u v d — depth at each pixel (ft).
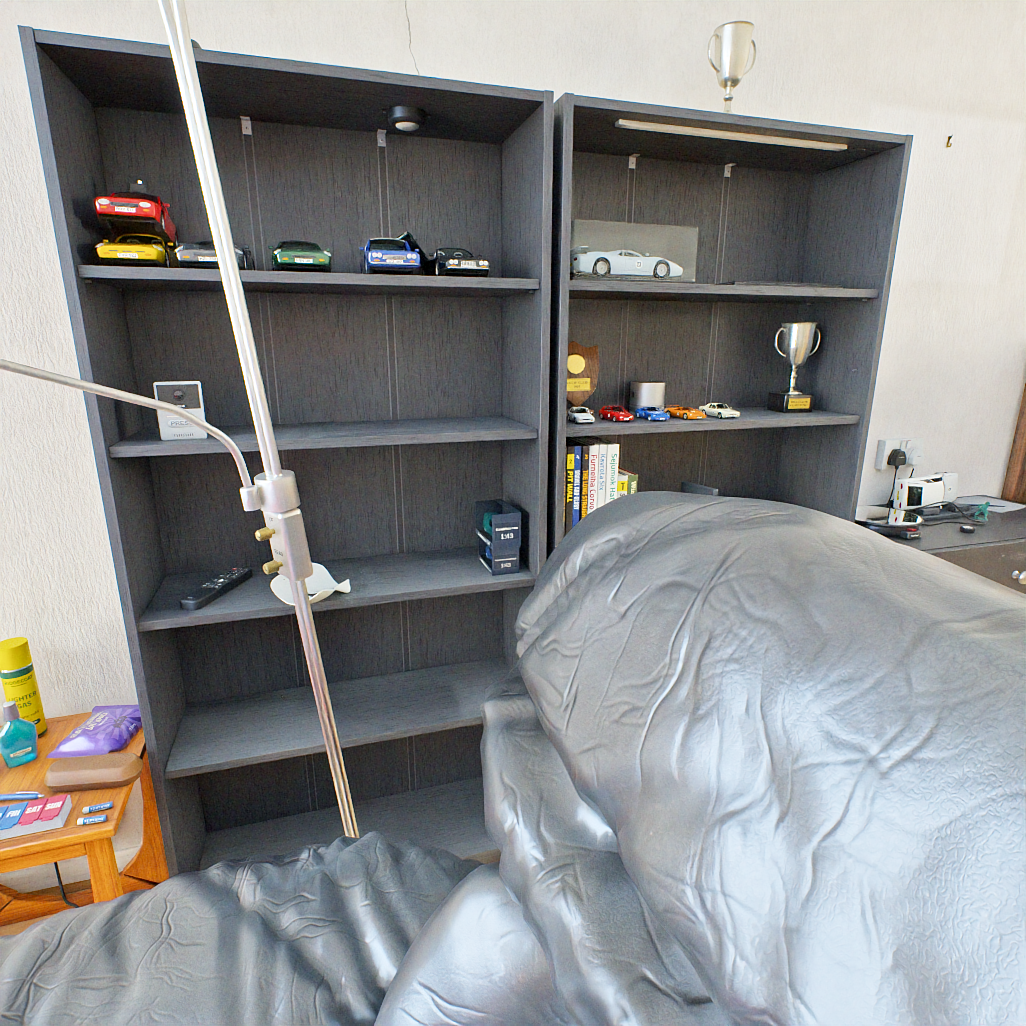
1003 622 0.764
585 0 4.391
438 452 4.845
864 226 4.769
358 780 5.368
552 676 1.300
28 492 4.150
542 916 1.124
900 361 6.016
